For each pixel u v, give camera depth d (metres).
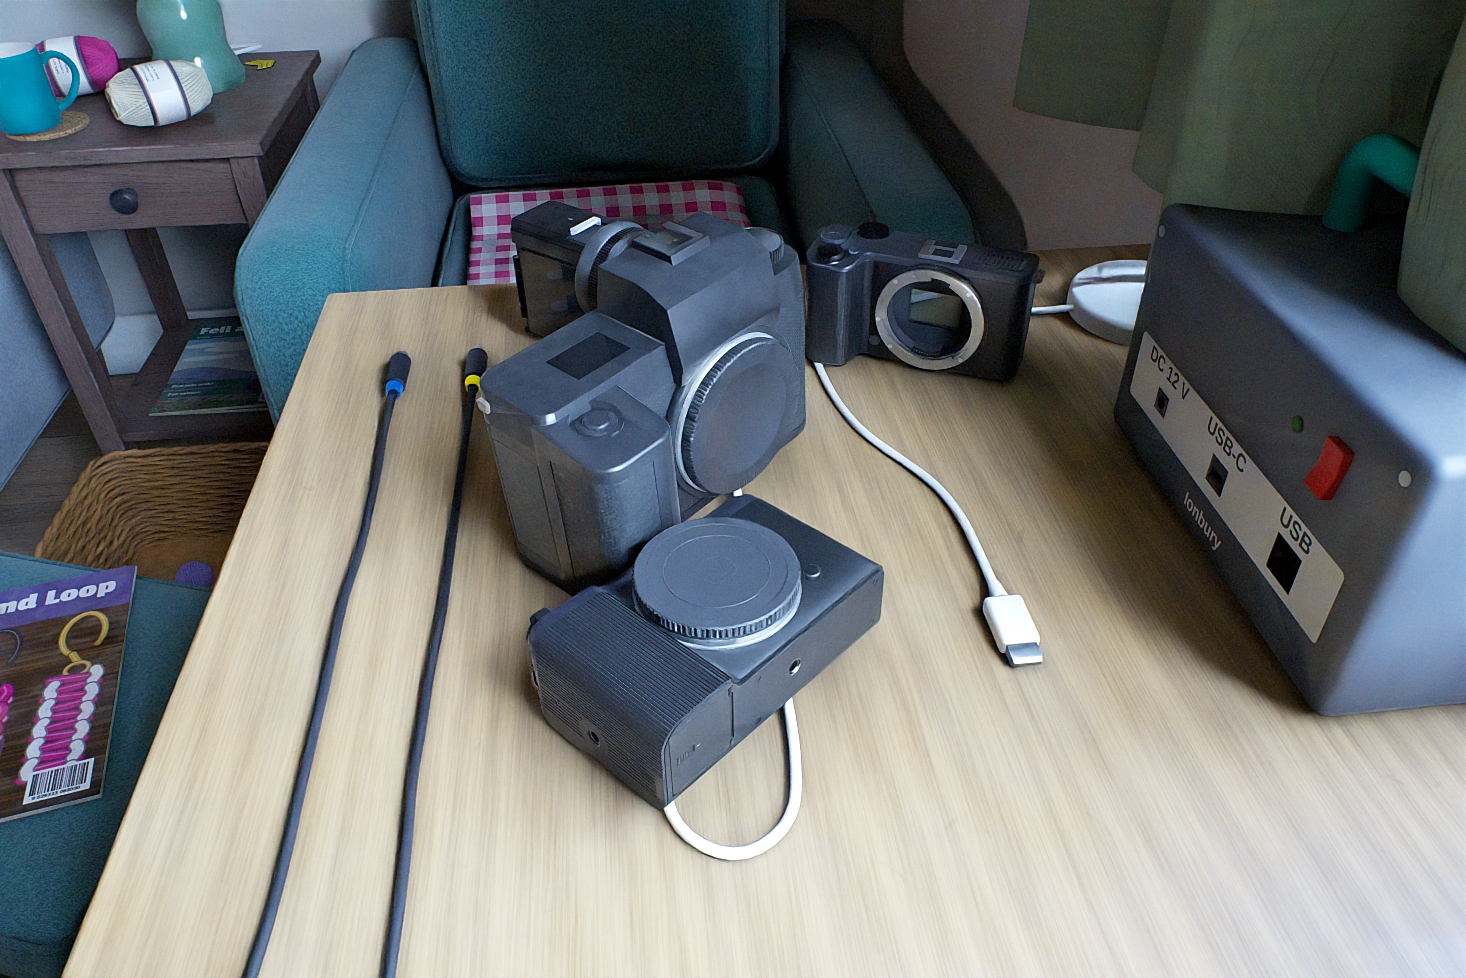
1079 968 0.330
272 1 1.710
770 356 0.468
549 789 0.383
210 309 2.002
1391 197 0.467
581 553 0.431
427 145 1.501
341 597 0.456
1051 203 1.116
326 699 0.414
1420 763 0.388
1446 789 0.379
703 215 0.467
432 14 1.444
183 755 0.397
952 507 0.499
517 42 1.456
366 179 1.242
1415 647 0.377
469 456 0.541
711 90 1.508
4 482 1.561
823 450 0.542
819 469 0.529
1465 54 0.361
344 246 1.115
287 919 0.345
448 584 0.463
